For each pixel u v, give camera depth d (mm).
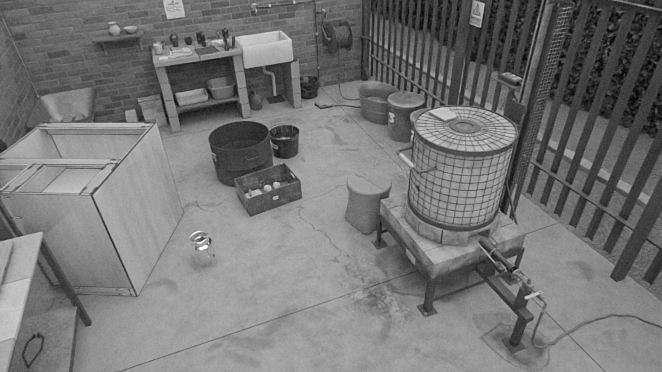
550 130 3281
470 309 2761
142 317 2810
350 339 2614
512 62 5869
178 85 5181
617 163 2815
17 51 4382
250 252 3274
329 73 5839
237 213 3674
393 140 4607
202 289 2988
